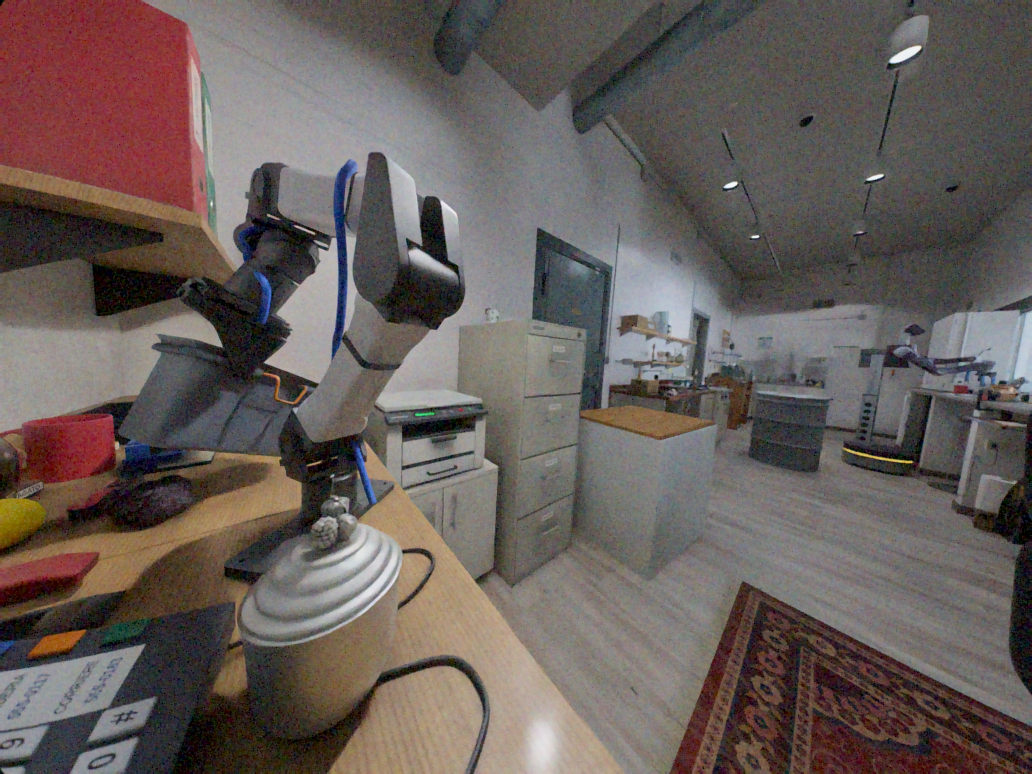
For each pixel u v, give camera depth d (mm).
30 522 291
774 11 1675
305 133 1100
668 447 1347
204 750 154
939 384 3269
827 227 4113
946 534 1953
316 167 1133
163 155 449
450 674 197
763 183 3218
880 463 3137
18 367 526
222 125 956
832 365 5456
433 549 319
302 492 335
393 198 217
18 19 349
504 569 1326
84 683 152
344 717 171
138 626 184
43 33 366
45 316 591
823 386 5253
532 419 1258
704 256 4520
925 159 2740
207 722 165
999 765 745
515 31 1424
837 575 1497
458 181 1547
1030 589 463
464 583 274
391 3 1247
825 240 4514
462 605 250
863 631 1177
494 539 1313
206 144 545
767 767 753
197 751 153
